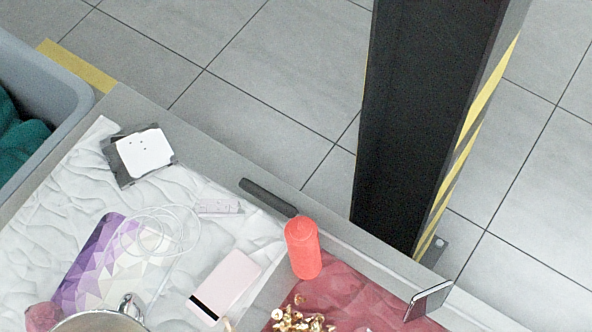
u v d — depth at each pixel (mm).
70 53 2508
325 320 1124
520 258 2064
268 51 2481
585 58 2433
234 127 2325
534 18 2531
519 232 2106
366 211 1859
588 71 2404
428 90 1244
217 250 1191
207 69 2449
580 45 2463
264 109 2357
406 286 1151
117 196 1248
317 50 2477
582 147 2250
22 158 1685
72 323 973
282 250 1186
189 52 2491
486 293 2014
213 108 2366
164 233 1209
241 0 2609
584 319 1962
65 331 979
